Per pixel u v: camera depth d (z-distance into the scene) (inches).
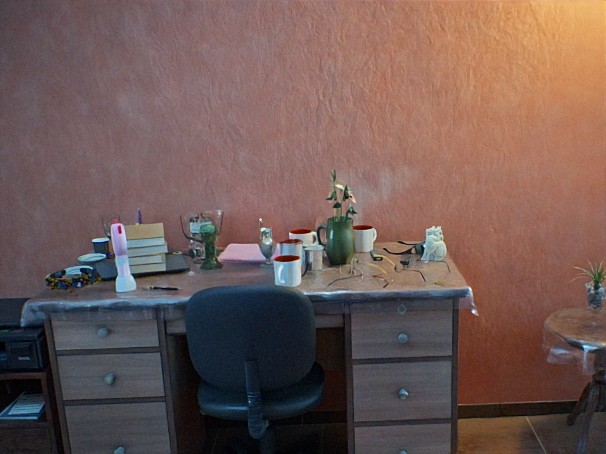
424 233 114.14
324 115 108.20
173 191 110.27
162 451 97.30
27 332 99.36
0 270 112.38
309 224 112.79
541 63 107.65
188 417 104.98
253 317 84.96
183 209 111.13
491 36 106.19
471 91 108.29
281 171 110.24
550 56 107.43
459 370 121.15
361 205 112.35
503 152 111.13
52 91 105.27
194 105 106.84
